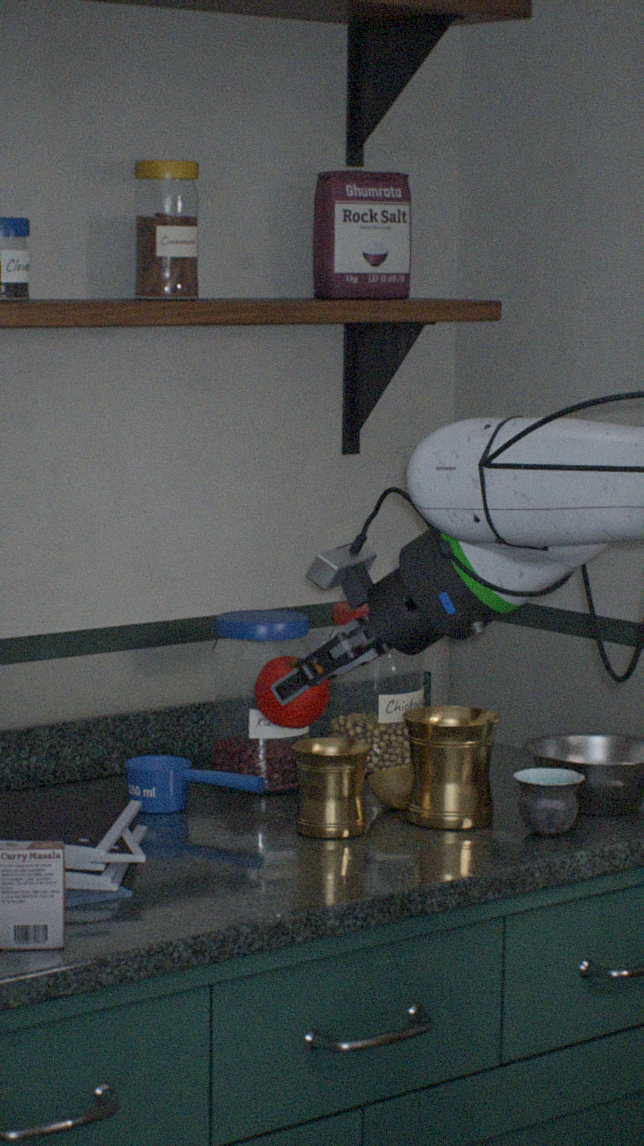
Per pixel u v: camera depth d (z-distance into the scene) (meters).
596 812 2.492
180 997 2.074
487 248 2.875
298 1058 2.170
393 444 2.888
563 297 2.780
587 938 2.401
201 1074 2.099
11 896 1.989
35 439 2.560
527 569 2.002
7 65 2.485
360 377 2.816
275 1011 2.145
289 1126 2.182
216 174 2.673
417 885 2.216
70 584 2.610
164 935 2.045
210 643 2.743
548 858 2.320
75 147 2.550
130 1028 2.042
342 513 2.849
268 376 2.753
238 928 2.074
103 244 2.587
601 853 2.360
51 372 2.563
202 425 2.701
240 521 2.751
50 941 1.999
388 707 2.656
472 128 2.879
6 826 2.225
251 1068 2.135
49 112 2.525
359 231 2.668
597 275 2.734
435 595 2.033
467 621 2.044
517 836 2.406
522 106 2.809
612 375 2.727
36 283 2.538
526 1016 2.356
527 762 2.755
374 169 2.820
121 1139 2.050
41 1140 1.996
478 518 1.874
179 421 2.679
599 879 2.385
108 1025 2.027
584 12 2.718
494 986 2.323
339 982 2.191
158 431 2.662
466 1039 2.306
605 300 2.727
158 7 2.598
